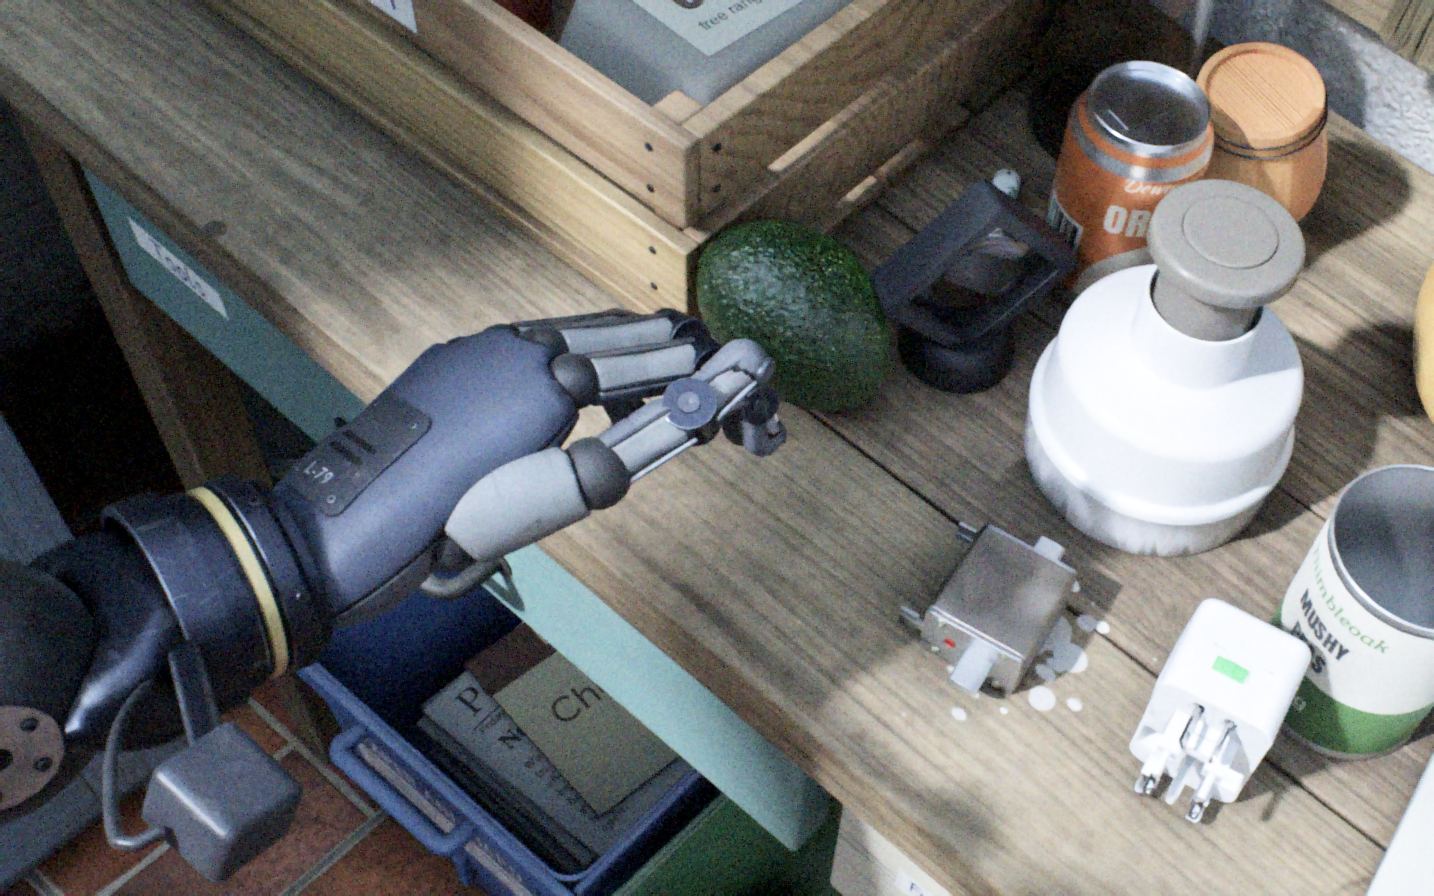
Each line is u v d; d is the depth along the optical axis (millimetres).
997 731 664
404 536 469
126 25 819
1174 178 718
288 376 866
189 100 796
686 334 526
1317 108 770
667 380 511
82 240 968
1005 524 722
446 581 811
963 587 666
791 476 721
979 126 864
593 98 662
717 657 667
